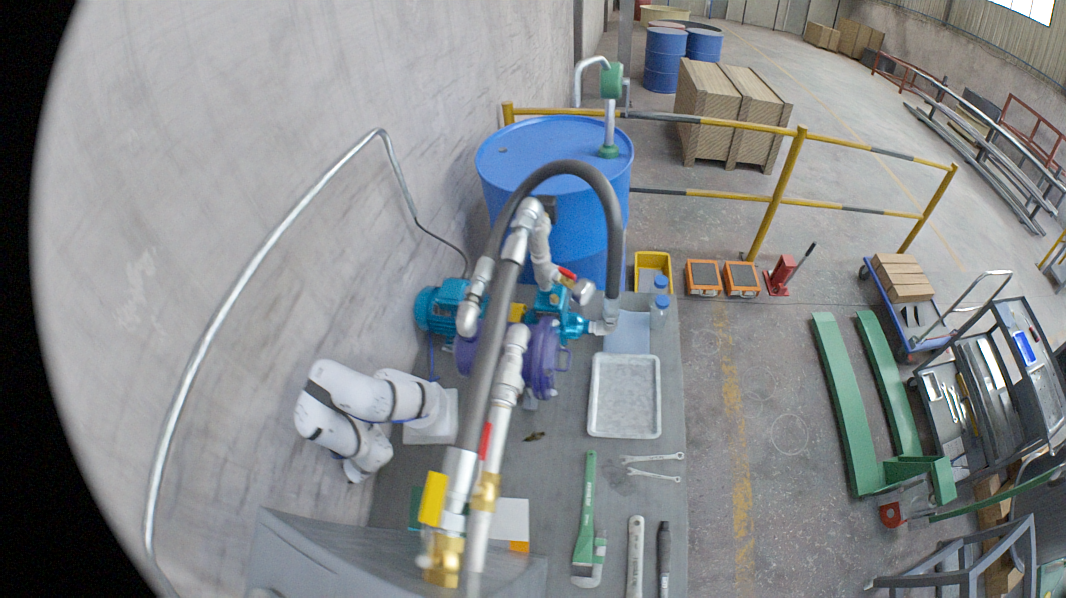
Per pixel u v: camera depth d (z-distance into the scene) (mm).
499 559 436
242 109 326
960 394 1244
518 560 462
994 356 1071
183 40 161
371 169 740
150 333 150
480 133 1446
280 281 454
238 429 285
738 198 1893
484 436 441
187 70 189
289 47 396
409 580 193
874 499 1043
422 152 986
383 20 658
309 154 517
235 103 307
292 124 455
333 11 480
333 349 599
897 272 1836
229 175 322
